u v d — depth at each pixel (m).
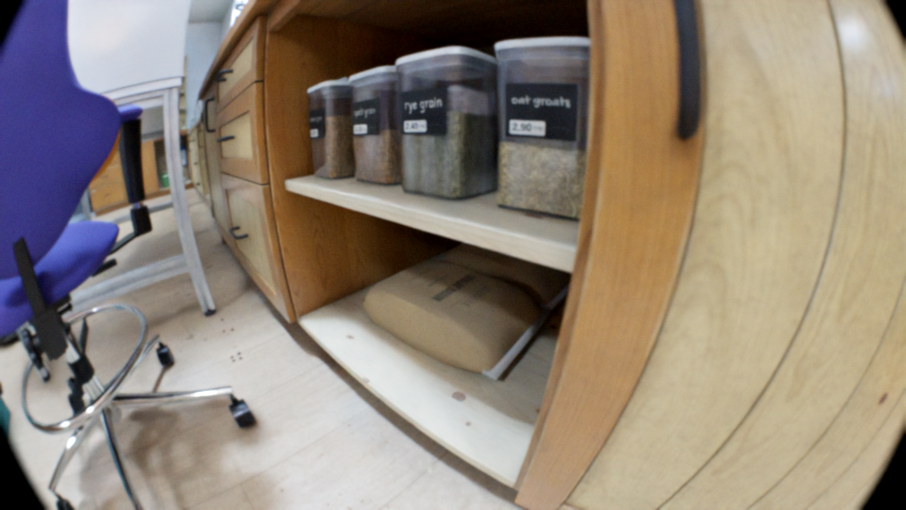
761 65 0.080
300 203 0.607
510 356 0.496
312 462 0.412
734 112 0.100
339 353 0.551
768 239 0.102
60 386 0.236
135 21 0.351
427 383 0.491
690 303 0.139
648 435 0.169
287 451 0.422
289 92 0.520
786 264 0.095
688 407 0.146
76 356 0.196
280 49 0.473
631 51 0.122
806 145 0.074
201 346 0.645
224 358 0.625
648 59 0.118
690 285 0.138
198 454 0.344
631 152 0.140
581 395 0.195
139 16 0.354
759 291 0.109
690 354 0.143
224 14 3.050
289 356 0.679
